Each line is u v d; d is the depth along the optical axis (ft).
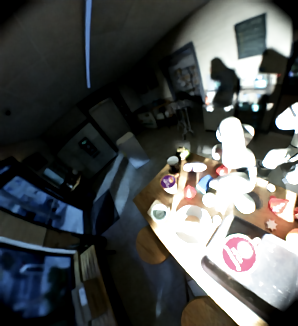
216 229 0.875
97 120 9.592
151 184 2.051
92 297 1.048
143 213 1.623
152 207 1.532
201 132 6.857
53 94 3.340
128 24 1.761
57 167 5.383
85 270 2.047
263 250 0.379
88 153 9.106
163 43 3.873
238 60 2.160
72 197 5.734
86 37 1.493
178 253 0.889
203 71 4.018
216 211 1.036
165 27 2.501
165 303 1.258
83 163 9.089
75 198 5.971
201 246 0.824
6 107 1.281
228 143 0.764
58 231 2.688
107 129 11.131
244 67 2.195
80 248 3.047
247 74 2.323
